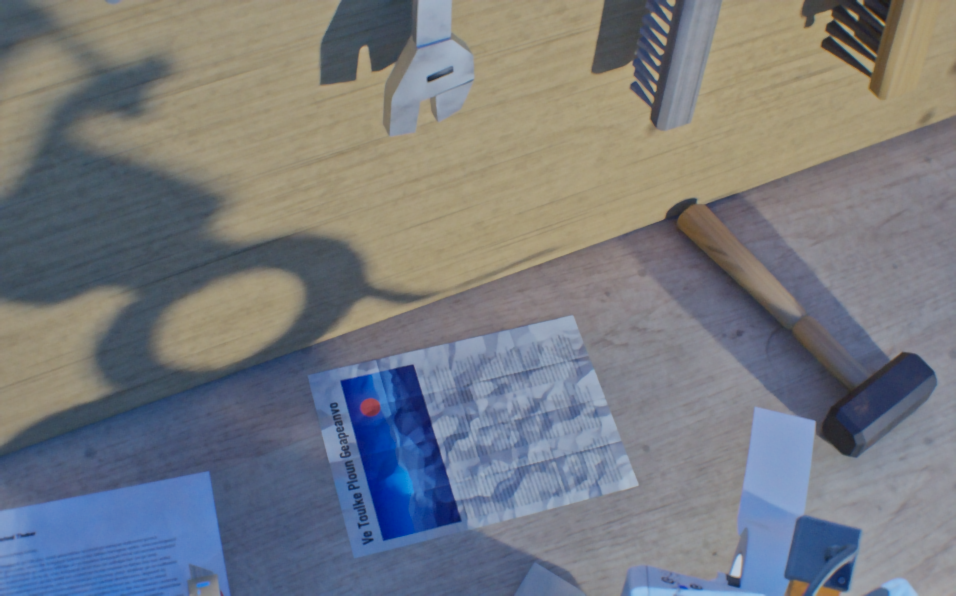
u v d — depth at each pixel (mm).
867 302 1088
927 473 994
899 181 1170
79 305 853
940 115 1207
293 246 910
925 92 1153
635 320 1066
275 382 1015
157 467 967
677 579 723
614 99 938
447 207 958
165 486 957
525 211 1012
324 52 760
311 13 728
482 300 1070
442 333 1049
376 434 993
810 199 1151
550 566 937
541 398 1018
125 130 737
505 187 970
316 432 991
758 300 1064
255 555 930
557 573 934
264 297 947
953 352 1062
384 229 944
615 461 989
